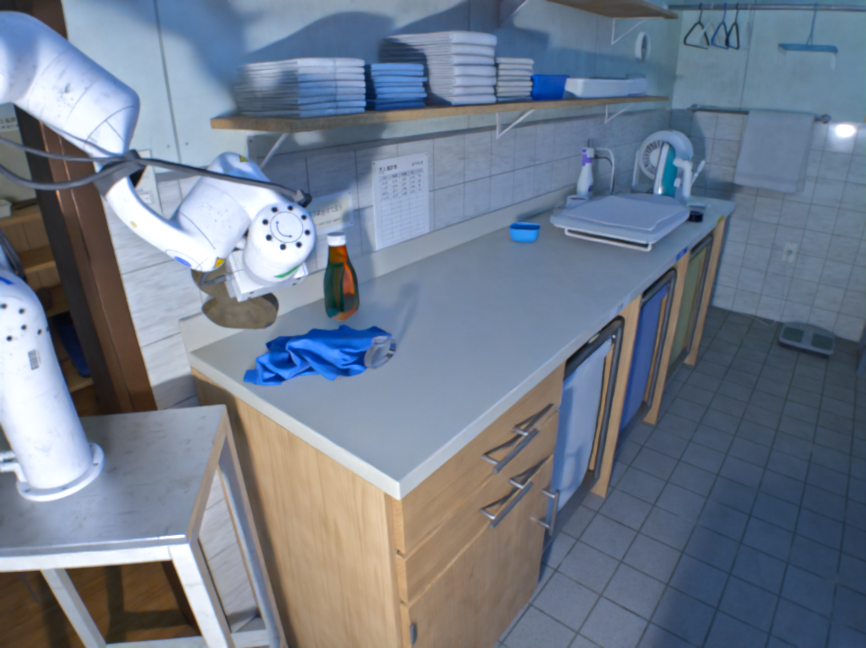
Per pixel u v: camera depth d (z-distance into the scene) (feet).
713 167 9.998
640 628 4.423
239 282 2.266
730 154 9.715
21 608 4.478
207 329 3.451
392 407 2.814
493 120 5.479
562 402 4.394
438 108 3.523
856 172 8.442
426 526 2.637
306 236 1.937
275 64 2.814
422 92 3.855
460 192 5.357
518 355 3.320
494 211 5.858
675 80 9.888
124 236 2.925
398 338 3.552
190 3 2.841
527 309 3.966
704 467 6.342
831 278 9.255
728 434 6.925
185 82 2.957
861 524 5.316
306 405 2.834
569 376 4.302
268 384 3.000
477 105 3.890
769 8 7.490
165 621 4.487
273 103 2.905
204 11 2.917
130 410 3.194
